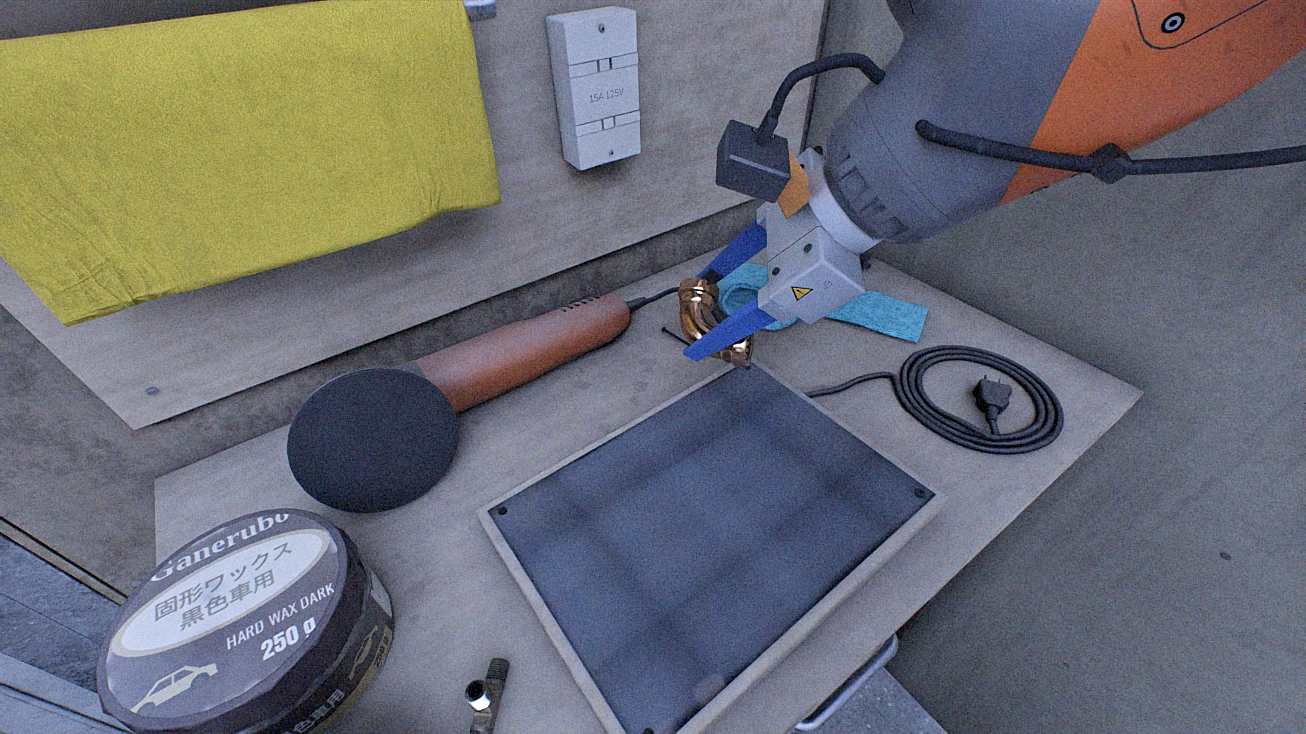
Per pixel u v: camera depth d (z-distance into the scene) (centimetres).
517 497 42.3
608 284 67.1
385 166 37.3
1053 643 74.1
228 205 33.5
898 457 47.2
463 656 36.2
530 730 32.9
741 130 34.0
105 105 28.0
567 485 43.0
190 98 29.6
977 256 60.5
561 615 35.5
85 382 40.3
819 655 35.5
